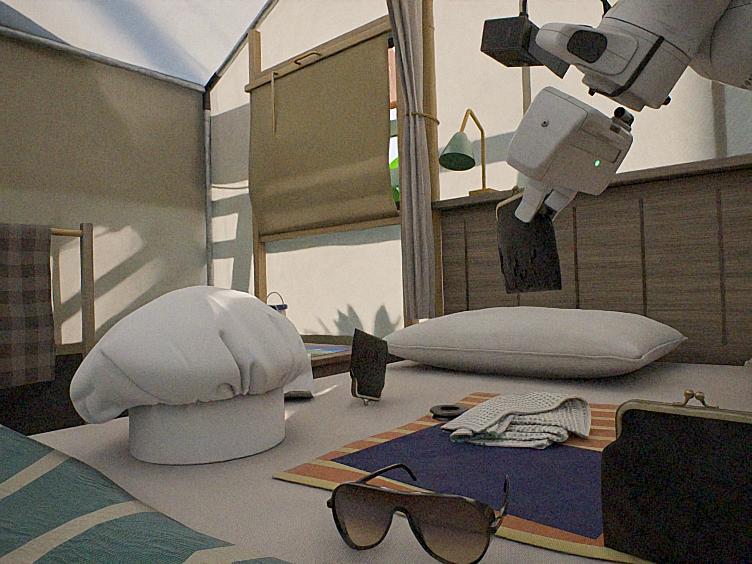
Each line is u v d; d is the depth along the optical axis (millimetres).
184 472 569
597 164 531
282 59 2310
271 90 2184
